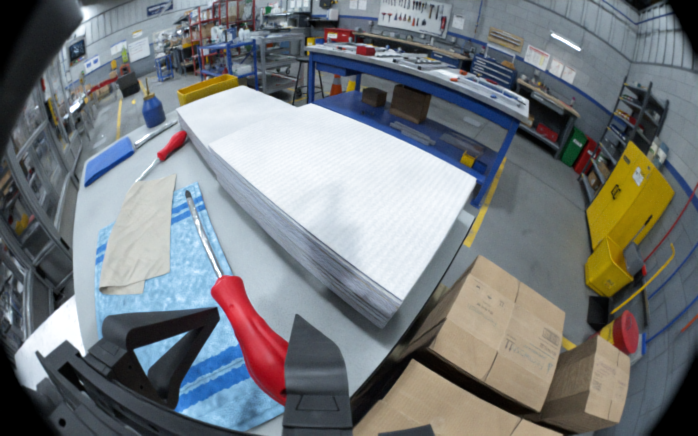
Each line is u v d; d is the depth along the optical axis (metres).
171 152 0.422
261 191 0.241
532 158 2.632
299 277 0.259
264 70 2.416
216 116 0.437
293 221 0.220
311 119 0.377
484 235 1.517
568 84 2.412
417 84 1.561
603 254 1.071
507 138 1.309
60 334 0.121
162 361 0.075
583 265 1.336
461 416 0.311
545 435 0.216
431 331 0.648
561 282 1.225
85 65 3.312
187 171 0.377
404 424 0.309
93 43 3.103
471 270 0.717
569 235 1.593
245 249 0.277
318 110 0.408
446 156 1.810
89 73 3.683
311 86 2.278
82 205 0.274
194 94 0.528
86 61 3.258
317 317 0.227
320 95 3.201
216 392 0.149
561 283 1.218
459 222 0.346
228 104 0.488
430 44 3.422
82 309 0.148
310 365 0.060
